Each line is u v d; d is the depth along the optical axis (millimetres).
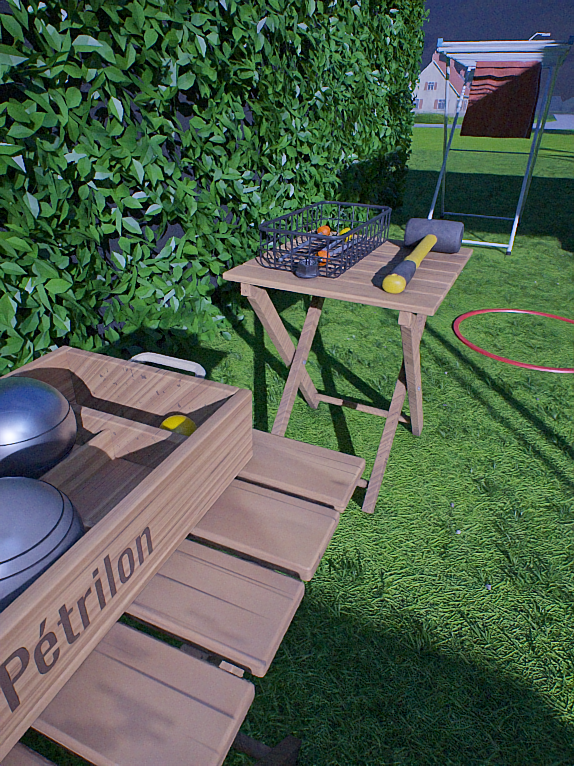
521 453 1132
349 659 703
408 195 4359
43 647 219
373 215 3106
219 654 259
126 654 253
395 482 1036
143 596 282
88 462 351
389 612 762
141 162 1143
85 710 229
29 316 921
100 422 367
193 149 1362
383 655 709
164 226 1301
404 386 956
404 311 719
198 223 1382
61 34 922
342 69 2138
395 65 2898
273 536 324
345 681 676
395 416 949
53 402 332
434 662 702
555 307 1971
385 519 943
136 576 276
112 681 241
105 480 356
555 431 1212
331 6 2035
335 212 2402
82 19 923
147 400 402
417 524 933
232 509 344
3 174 853
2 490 238
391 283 735
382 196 3331
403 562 855
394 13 2685
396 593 800
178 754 215
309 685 671
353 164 2487
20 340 912
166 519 292
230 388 368
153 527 281
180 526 310
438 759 598
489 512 965
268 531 327
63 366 419
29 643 210
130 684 240
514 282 2243
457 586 814
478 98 2932
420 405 1056
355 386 1385
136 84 1093
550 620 764
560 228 3282
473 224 3300
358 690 666
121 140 1079
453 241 921
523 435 1194
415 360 850
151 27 1177
